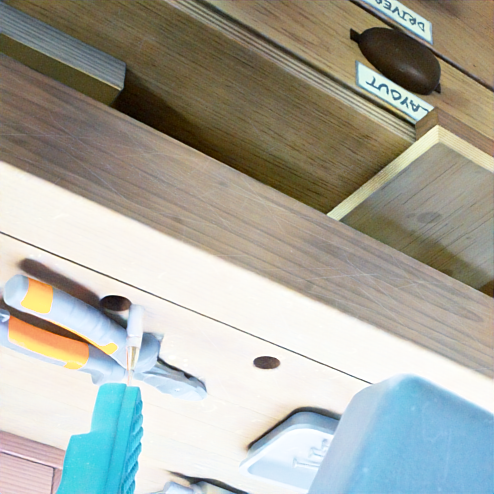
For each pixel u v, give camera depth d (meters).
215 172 0.721
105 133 0.674
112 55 0.888
